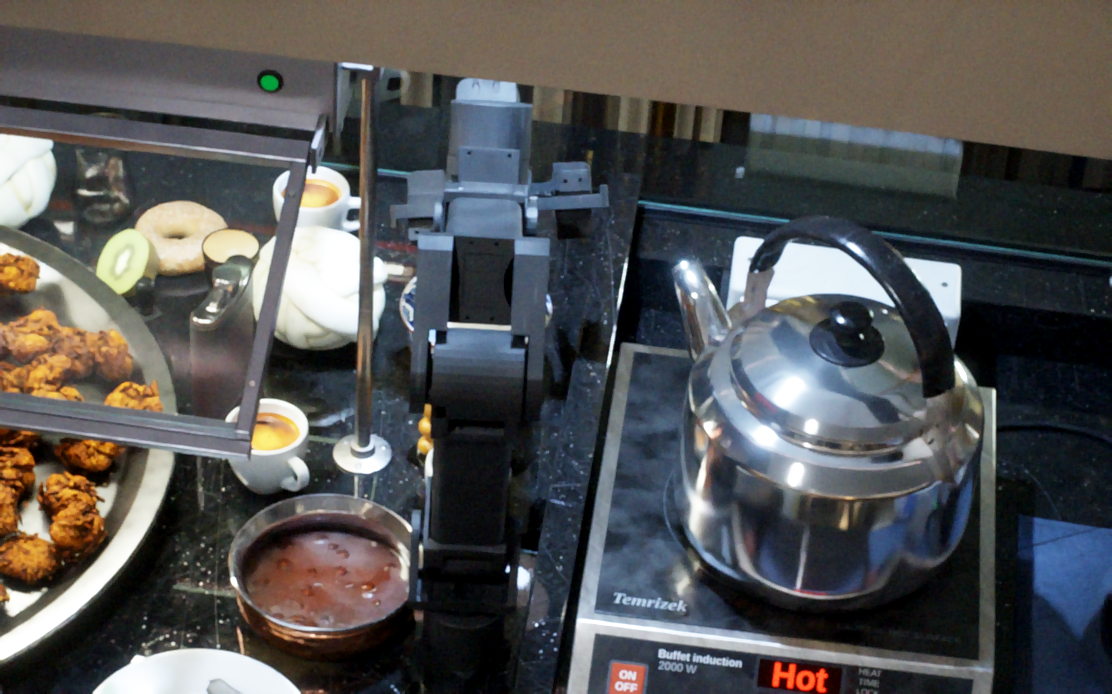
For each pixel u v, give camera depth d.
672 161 2.580
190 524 2.170
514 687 1.994
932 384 1.951
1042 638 2.209
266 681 2.025
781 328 2.040
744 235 2.499
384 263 2.437
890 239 2.499
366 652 2.062
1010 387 2.452
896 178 2.582
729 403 2.023
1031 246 2.503
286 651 2.056
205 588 2.117
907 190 2.568
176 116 2.589
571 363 2.348
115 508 2.110
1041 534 2.303
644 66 0.061
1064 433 2.408
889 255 1.954
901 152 7.417
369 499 2.204
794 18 0.059
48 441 2.168
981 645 2.057
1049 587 2.255
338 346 2.318
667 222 2.507
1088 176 7.521
